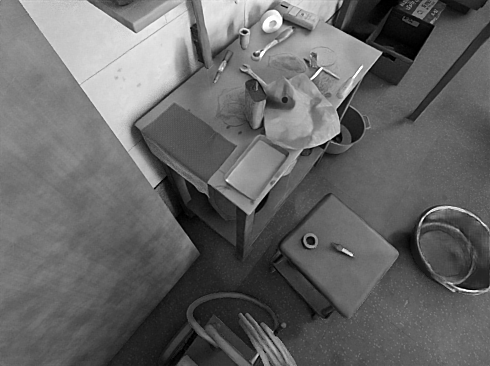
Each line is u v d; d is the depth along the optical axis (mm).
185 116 851
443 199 1638
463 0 2333
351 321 1341
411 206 1610
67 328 868
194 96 887
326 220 1141
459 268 1467
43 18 506
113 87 716
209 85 909
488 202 1642
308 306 1361
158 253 1086
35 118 490
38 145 517
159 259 1117
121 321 1127
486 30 1300
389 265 1079
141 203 846
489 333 1345
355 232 1125
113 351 1208
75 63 601
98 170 656
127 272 979
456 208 1467
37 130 503
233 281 1396
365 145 1776
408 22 2200
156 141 808
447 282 1305
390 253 1095
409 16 2029
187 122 842
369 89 1981
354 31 2239
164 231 1038
